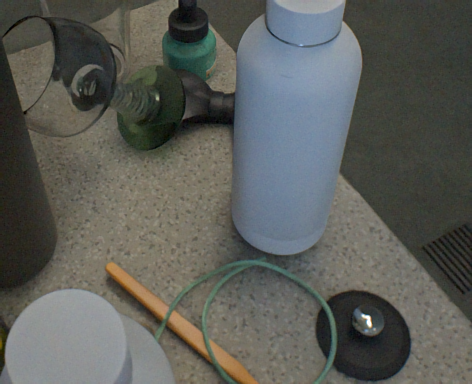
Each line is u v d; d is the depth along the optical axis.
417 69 1.794
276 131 0.367
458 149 1.579
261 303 0.438
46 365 0.207
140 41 0.653
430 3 1.996
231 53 0.626
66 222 0.503
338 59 0.342
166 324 0.426
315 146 0.371
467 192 1.486
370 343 0.402
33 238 0.442
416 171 1.545
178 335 0.428
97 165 0.542
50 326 0.216
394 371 0.390
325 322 0.416
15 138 0.387
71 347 0.210
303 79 0.340
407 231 1.430
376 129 1.653
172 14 0.581
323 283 0.444
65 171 0.540
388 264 0.449
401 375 0.393
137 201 0.511
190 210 0.500
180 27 0.567
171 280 0.458
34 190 0.426
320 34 0.333
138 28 0.668
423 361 0.397
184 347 0.421
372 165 1.572
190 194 0.511
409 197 1.494
